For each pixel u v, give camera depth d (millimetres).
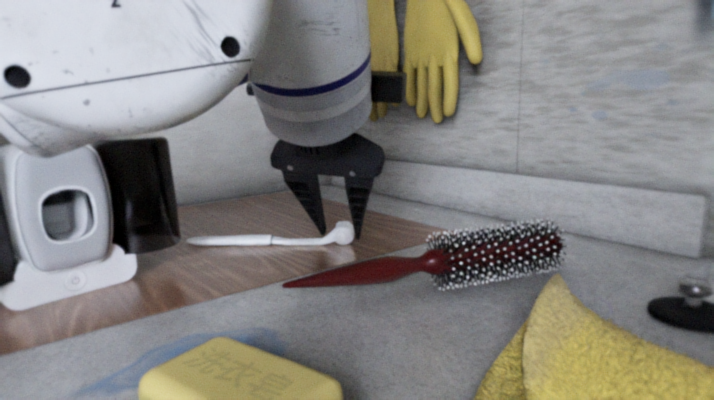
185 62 149
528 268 425
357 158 447
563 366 236
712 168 466
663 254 489
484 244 419
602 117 539
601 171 549
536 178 594
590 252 501
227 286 435
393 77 483
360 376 289
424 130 759
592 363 238
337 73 356
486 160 672
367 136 875
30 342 345
